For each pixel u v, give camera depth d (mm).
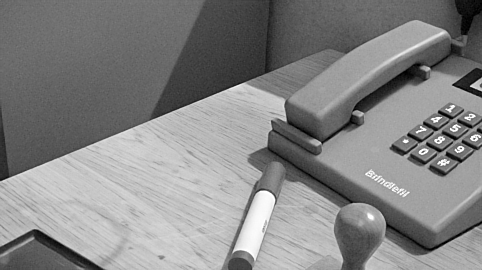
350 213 419
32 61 672
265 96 741
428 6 797
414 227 514
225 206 551
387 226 538
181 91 852
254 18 912
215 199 559
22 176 575
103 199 551
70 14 687
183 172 594
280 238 517
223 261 489
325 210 553
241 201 558
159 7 776
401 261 500
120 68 763
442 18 790
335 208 556
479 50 773
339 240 422
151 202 550
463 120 588
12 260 474
